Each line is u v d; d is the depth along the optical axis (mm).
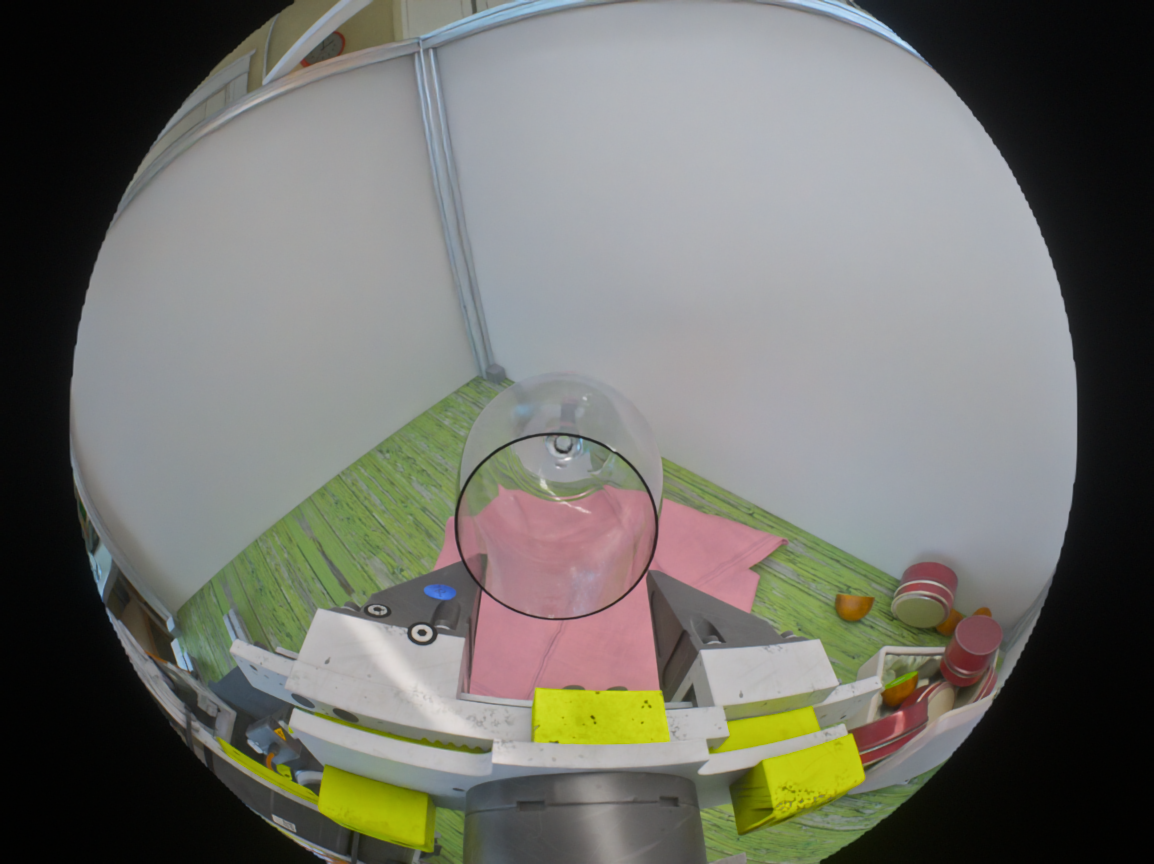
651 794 70
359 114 531
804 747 84
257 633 537
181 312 449
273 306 577
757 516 644
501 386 931
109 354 342
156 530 490
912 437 415
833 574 550
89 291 229
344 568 634
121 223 258
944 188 249
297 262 579
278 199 506
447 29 456
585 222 582
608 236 571
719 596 552
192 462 538
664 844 57
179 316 448
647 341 633
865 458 479
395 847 178
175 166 319
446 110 610
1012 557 332
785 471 584
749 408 573
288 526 700
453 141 647
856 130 285
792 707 105
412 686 94
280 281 570
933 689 294
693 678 117
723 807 342
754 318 495
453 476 762
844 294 399
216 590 590
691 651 123
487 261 774
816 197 361
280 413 653
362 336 726
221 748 135
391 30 1495
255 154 435
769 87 316
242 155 418
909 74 186
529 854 54
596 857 53
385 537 676
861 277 374
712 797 91
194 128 293
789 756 78
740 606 538
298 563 641
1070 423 192
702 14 294
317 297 632
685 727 92
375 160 597
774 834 288
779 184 380
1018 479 305
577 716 84
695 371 604
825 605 519
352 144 553
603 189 530
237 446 604
